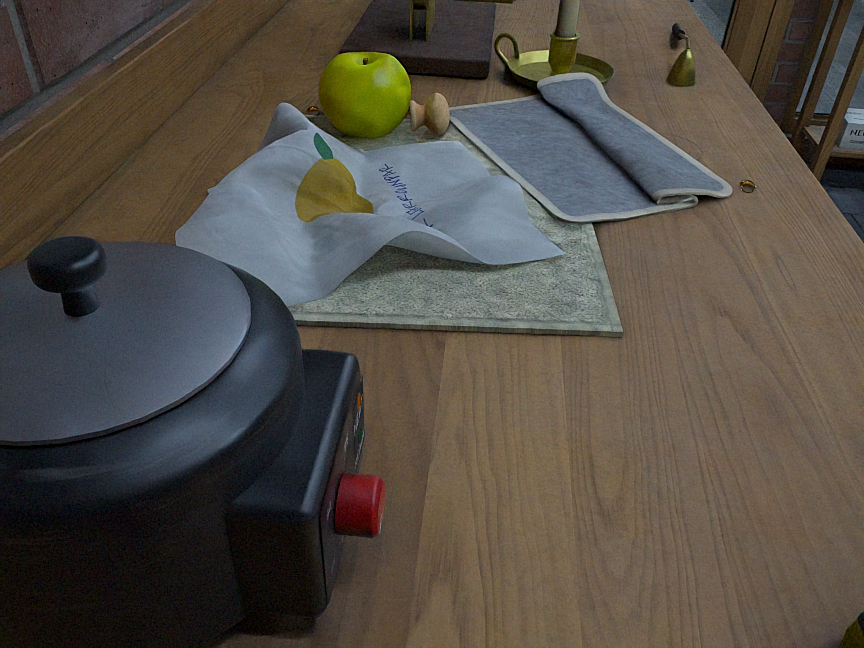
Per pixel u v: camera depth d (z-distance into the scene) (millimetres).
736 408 404
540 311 463
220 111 721
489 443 376
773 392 415
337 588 307
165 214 555
